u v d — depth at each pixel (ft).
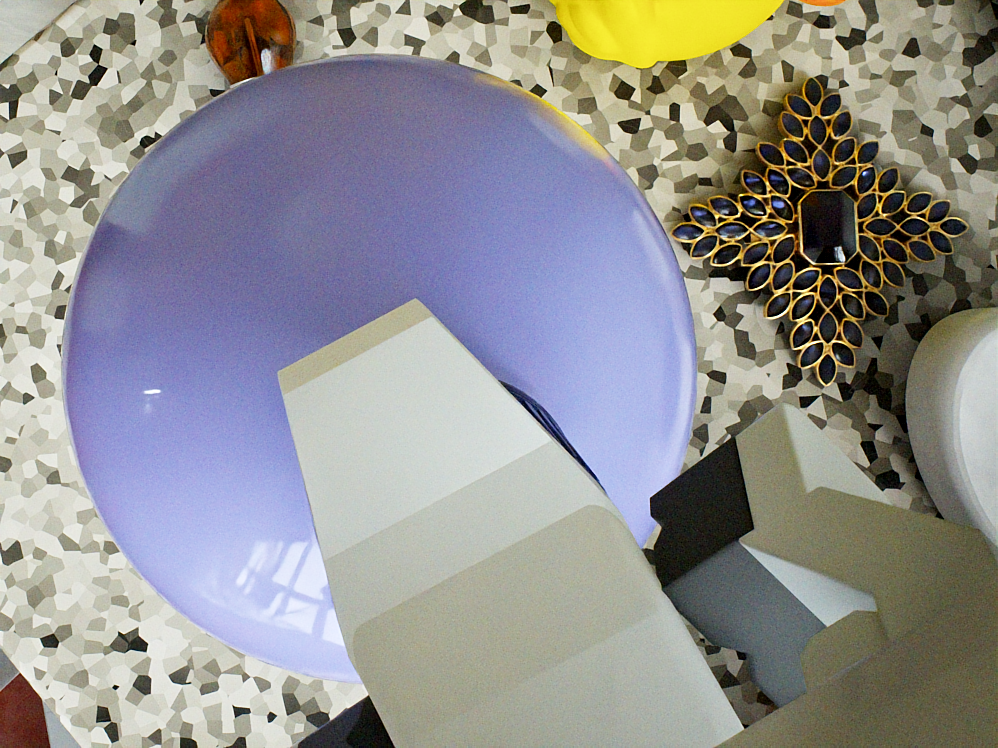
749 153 1.169
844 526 0.320
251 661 1.150
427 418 0.361
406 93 0.631
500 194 0.594
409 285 0.570
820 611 0.348
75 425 0.660
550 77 1.182
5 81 1.202
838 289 1.156
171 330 0.597
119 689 1.152
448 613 0.370
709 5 1.061
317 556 0.583
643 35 1.075
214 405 0.583
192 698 1.149
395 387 0.356
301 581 0.592
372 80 0.641
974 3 1.172
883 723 0.224
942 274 1.154
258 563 0.594
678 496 0.395
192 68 1.196
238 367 0.578
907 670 0.231
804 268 1.139
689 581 0.363
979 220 1.156
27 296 1.185
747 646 0.367
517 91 0.666
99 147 1.193
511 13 1.188
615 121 1.176
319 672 0.650
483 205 0.589
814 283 1.134
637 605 0.362
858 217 1.136
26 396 1.177
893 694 0.228
